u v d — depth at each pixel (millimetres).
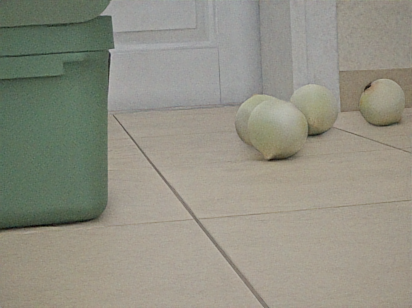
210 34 1945
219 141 1371
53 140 798
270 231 754
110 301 576
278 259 662
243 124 1240
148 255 692
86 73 798
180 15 1921
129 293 593
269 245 706
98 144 814
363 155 1154
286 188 948
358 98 1728
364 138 1322
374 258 648
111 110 1920
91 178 812
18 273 655
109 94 1915
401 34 1738
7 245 746
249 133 1149
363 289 574
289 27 1707
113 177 1078
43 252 717
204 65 1942
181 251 700
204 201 899
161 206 885
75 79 796
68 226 812
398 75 1737
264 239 727
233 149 1274
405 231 726
